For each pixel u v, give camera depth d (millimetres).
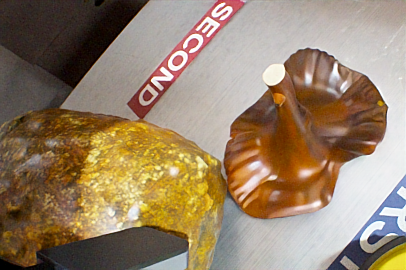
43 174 146
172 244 107
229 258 193
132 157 156
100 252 93
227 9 254
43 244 133
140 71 261
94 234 139
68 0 1048
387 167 184
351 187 186
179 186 161
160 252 100
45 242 134
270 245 189
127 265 89
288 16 235
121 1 1184
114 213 145
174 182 160
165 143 169
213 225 178
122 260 91
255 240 192
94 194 145
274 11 240
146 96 250
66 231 137
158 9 280
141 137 168
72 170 149
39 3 986
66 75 1186
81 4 1086
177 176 161
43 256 85
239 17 248
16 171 147
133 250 99
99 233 140
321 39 221
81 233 138
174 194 159
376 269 126
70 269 81
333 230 182
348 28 218
